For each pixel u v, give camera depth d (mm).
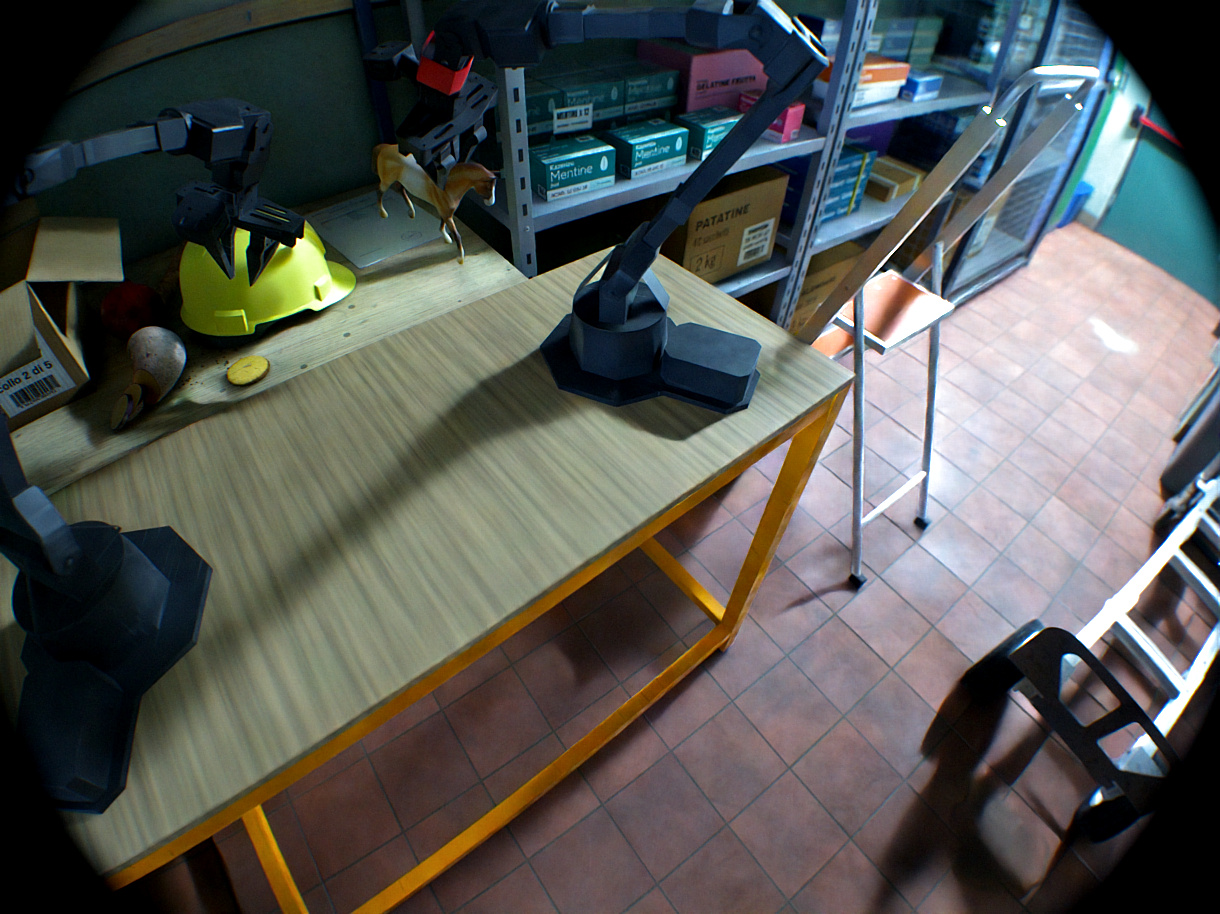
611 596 1579
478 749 1308
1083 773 1245
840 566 1654
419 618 535
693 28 470
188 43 866
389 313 919
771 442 731
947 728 1342
